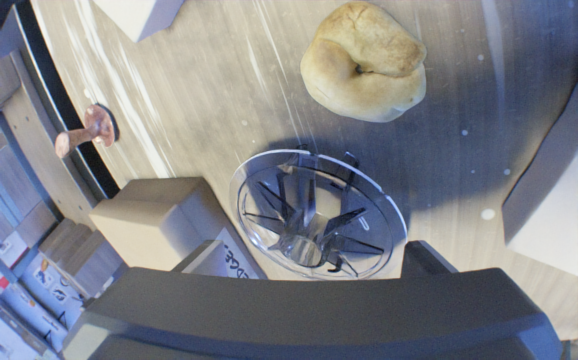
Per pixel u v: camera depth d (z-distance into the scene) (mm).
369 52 106
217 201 229
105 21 170
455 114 123
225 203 229
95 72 204
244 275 248
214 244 126
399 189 160
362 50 108
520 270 154
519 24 87
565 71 86
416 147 141
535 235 106
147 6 119
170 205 192
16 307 1826
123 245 233
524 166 119
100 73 202
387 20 102
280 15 129
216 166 208
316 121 156
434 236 168
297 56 139
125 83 197
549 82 93
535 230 105
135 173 262
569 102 90
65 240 384
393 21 103
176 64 169
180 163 223
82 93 228
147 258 222
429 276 64
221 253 130
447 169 141
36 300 1970
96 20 172
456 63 110
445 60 112
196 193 212
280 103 158
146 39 166
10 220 354
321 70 119
